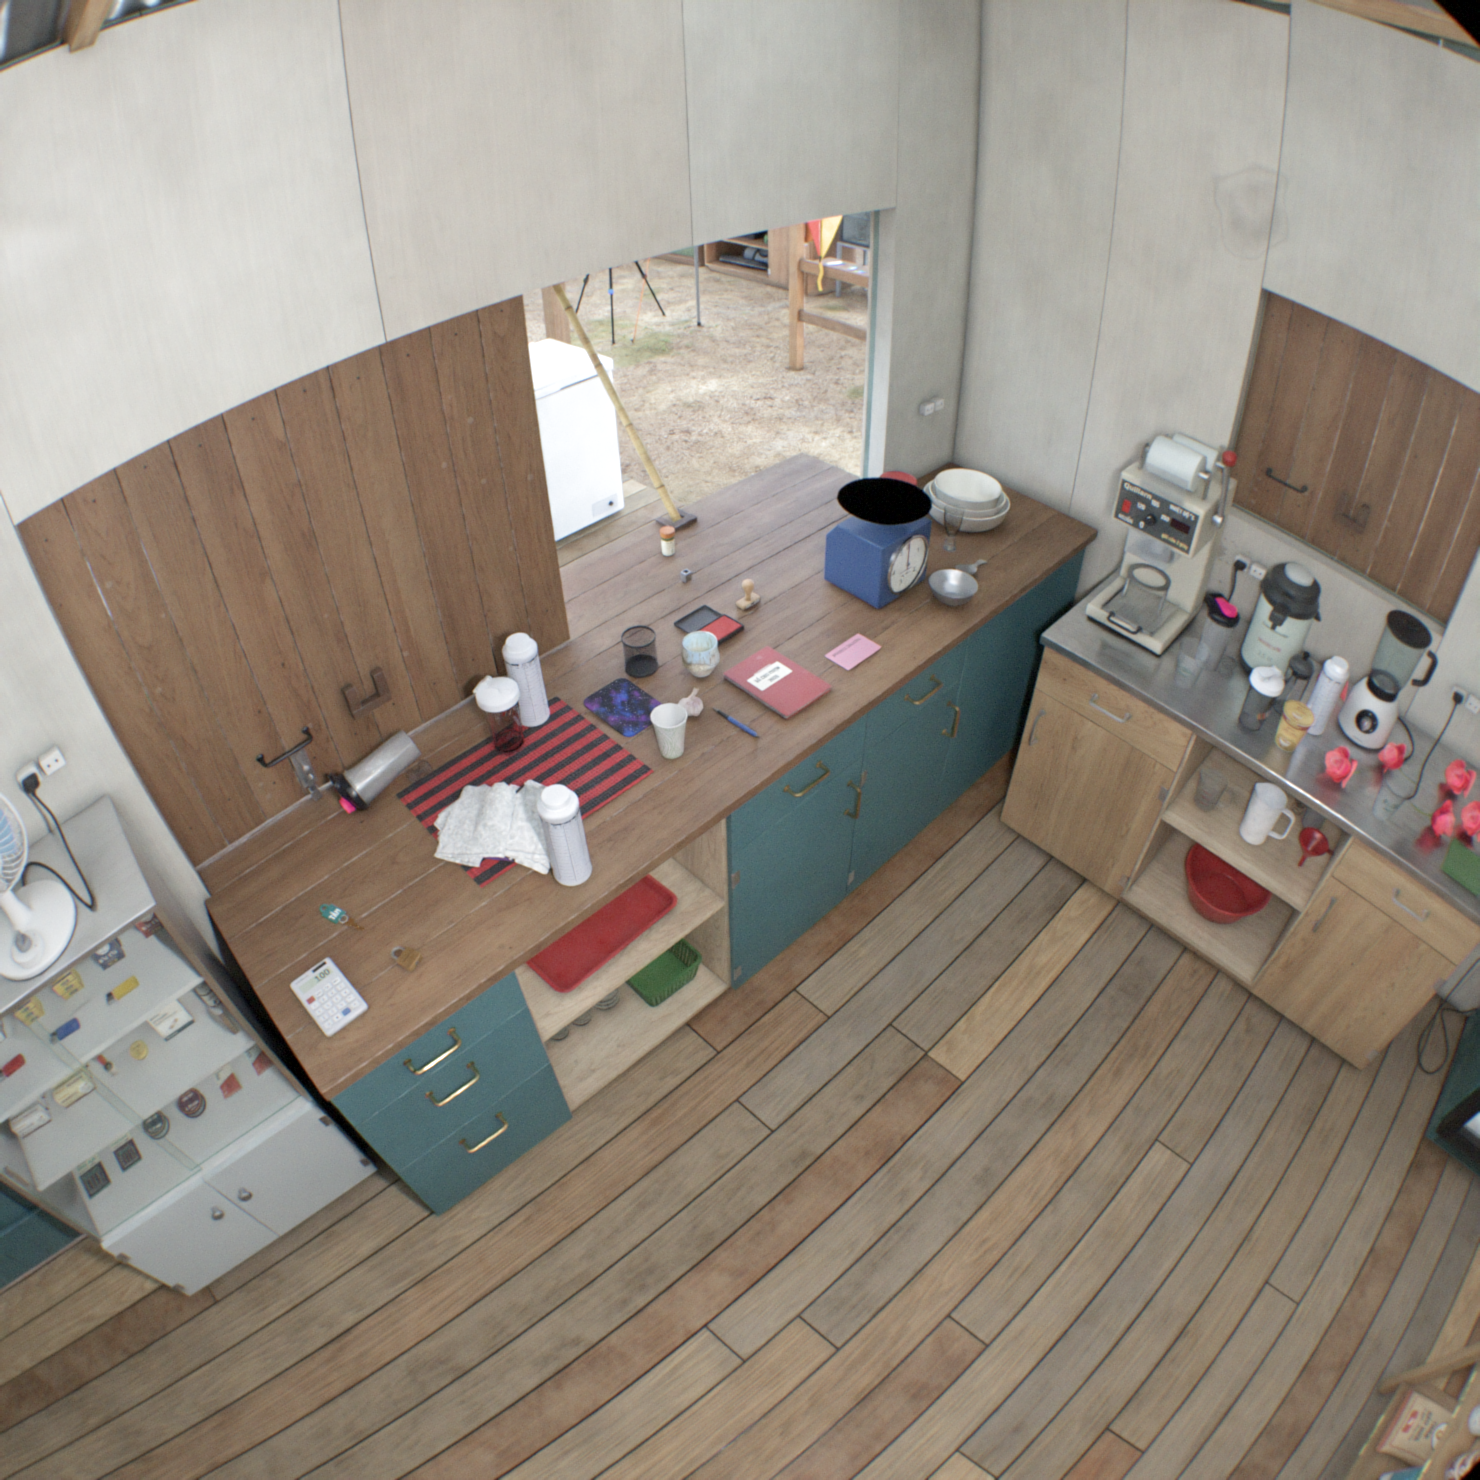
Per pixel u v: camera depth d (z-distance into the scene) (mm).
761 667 2362
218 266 1236
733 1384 1934
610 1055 2544
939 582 2587
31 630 1312
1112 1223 2166
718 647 2443
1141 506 2275
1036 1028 2638
